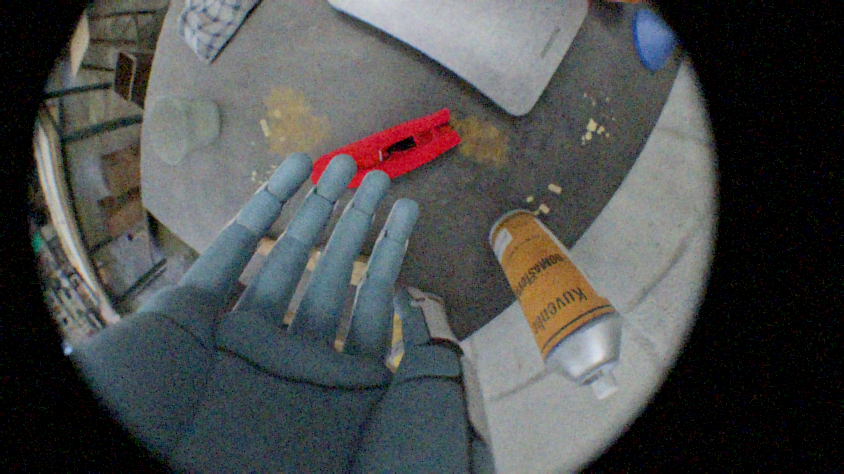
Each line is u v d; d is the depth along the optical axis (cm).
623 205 19.2
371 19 16.2
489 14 14.6
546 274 14.3
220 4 15.3
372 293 9.2
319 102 21.3
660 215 13.4
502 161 21.4
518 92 17.0
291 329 6.8
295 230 9.4
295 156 8.5
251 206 7.9
